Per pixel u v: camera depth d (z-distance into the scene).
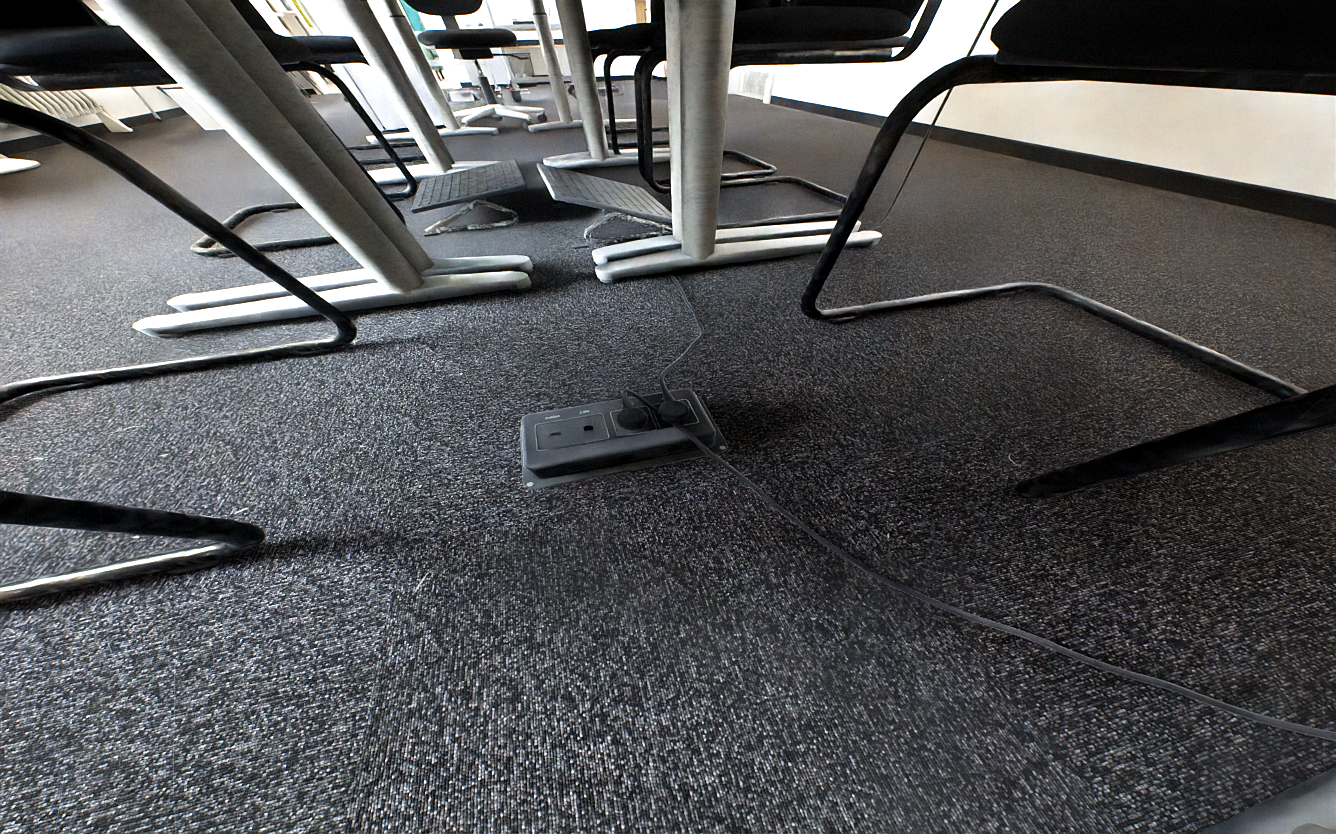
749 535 0.383
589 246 0.932
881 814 0.244
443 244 0.962
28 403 0.553
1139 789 0.250
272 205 1.162
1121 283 0.740
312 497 0.426
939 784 0.253
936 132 1.741
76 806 0.255
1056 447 0.454
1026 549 0.366
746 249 0.796
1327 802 0.224
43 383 0.556
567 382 0.561
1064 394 0.520
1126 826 0.238
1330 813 0.218
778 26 0.628
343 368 0.598
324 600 0.347
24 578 0.367
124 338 0.675
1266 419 0.210
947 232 0.947
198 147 2.033
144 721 0.286
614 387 0.551
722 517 0.398
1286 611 0.323
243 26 0.438
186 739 0.278
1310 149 0.917
